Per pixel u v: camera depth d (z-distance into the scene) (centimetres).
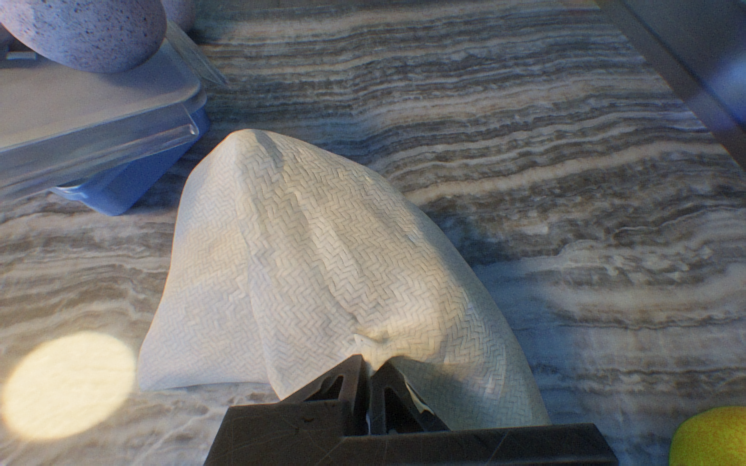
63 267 21.7
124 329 19.7
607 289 21.3
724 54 34.6
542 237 23.2
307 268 12.5
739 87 31.9
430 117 29.1
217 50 33.7
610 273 21.9
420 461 6.2
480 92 30.8
